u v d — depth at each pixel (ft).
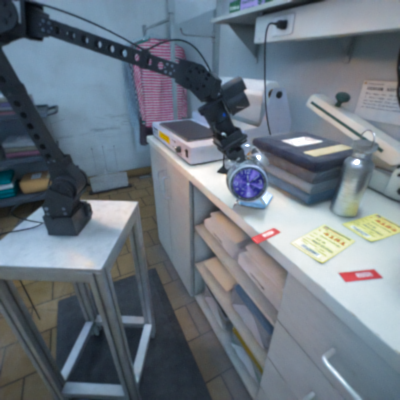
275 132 3.842
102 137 8.852
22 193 7.312
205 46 6.461
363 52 3.134
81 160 8.853
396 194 2.521
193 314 4.521
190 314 4.520
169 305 4.671
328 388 1.747
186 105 7.861
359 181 2.086
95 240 2.250
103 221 2.522
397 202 2.534
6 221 7.109
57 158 2.046
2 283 2.126
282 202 2.510
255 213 2.318
